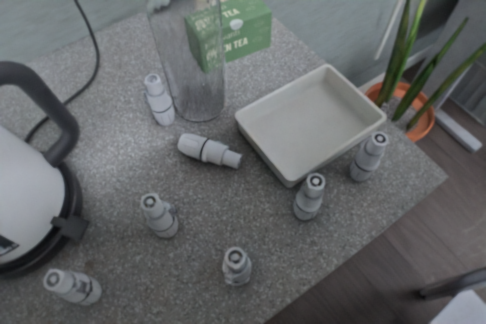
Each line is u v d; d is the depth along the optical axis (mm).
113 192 451
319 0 961
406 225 1351
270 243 412
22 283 390
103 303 379
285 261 401
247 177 459
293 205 420
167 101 468
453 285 1001
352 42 1260
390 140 486
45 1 542
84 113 522
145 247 412
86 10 596
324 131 491
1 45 551
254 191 448
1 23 526
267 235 418
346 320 1177
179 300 380
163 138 494
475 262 1266
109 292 385
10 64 301
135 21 635
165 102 464
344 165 466
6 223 334
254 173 462
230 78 552
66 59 587
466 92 1592
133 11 653
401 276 1249
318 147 477
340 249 407
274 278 391
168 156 478
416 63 1820
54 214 394
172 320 369
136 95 538
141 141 492
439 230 1337
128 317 371
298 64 566
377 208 432
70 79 561
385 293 1220
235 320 368
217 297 381
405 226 1349
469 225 1344
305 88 526
